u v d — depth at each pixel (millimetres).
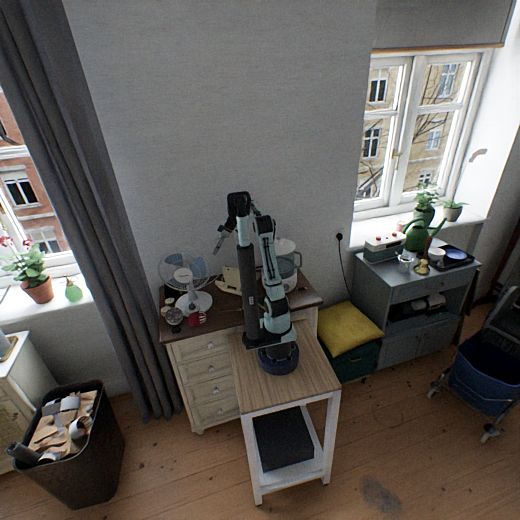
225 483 1552
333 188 1680
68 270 1784
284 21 1231
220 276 1689
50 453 1280
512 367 1764
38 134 1042
